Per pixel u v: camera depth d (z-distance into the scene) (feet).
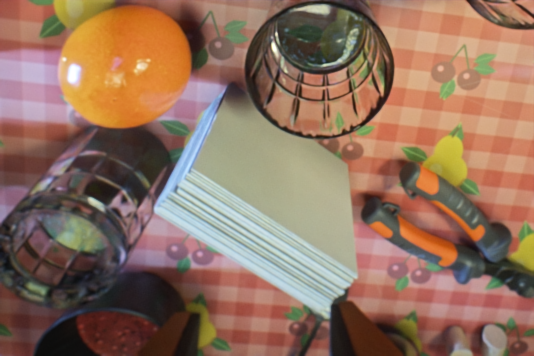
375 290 1.279
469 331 1.337
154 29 0.869
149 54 0.842
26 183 1.135
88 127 1.102
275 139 1.018
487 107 1.139
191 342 0.272
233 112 0.987
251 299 1.267
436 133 1.152
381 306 1.296
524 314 1.329
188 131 1.118
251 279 1.248
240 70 1.081
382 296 1.286
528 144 1.174
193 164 0.772
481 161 1.181
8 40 1.034
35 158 1.118
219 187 0.772
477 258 1.204
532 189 1.212
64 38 1.039
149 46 0.846
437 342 1.343
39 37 1.035
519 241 1.257
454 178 1.191
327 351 1.332
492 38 1.089
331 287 0.840
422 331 1.328
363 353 0.251
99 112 0.833
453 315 1.318
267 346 1.316
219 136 0.883
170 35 0.892
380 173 1.176
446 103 1.131
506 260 1.231
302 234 0.821
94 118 0.849
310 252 0.815
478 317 1.324
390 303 1.295
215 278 1.242
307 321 1.298
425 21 1.070
